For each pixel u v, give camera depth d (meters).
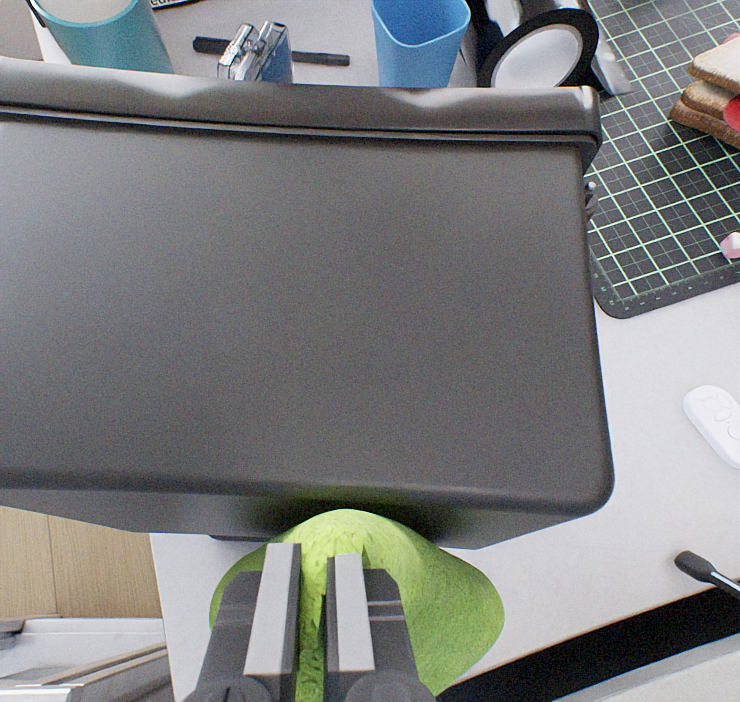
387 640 0.095
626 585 0.376
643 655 0.406
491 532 0.203
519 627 0.367
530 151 0.191
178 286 0.173
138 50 0.468
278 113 0.194
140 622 0.974
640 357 0.435
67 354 0.165
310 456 0.153
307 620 0.107
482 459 0.152
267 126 0.193
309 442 0.154
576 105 0.192
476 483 0.150
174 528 0.263
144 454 0.154
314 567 0.109
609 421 0.416
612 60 0.541
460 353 0.164
